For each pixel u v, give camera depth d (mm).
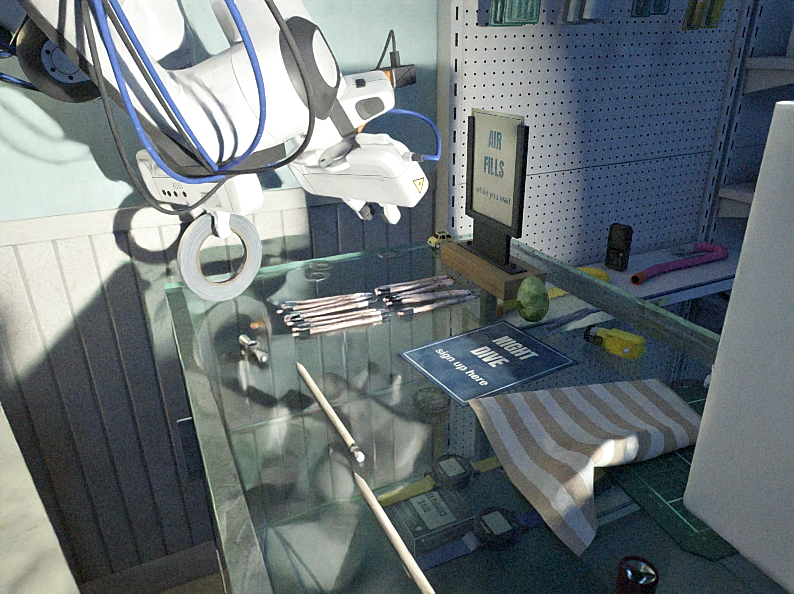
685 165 1662
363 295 812
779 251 339
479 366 638
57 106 1029
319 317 746
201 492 1440
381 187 676
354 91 633
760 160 1789
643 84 1493
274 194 1240
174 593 1481
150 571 1457
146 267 1191
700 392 580
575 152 1480
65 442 1252
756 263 352
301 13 573
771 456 367
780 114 323
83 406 1240
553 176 1478
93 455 1289
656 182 1638
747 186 1743
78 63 431
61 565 577
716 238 1836
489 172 832
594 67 1411
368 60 1228
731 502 402
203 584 1504
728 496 403
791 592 372
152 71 402
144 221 1151
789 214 330
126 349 1234
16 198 1053
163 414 1324
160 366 1279
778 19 1608
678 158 1640
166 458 1366
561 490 428
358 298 801
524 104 1366
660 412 546
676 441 495
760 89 1593
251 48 353
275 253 1296
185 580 1509
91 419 1258
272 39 501
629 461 468
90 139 1068
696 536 414
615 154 1538
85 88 619
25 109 1011
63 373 1198
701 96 1591
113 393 1257
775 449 364
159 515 1415
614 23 1389
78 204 1098
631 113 1510
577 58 1381
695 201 1734
